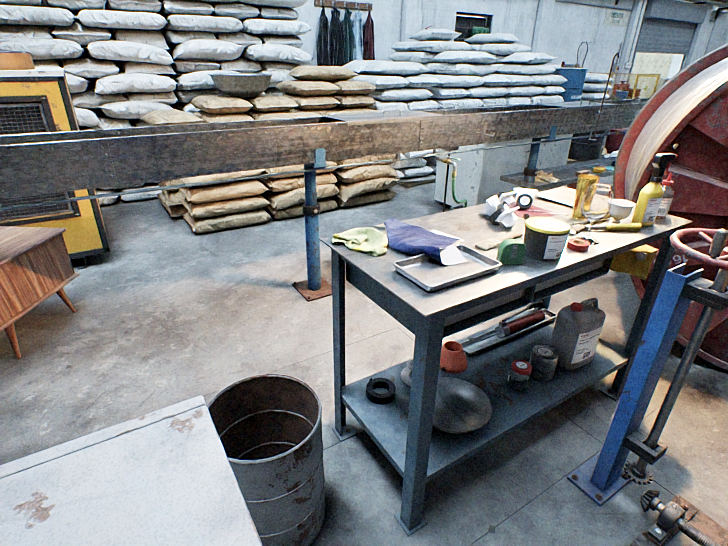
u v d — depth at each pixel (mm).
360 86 4495
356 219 4099
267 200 4057
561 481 1562
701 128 1789
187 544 222
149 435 286
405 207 4452
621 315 2599
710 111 1755
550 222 1273
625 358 1865
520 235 1418
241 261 3221
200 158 2029
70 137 1946
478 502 1484
